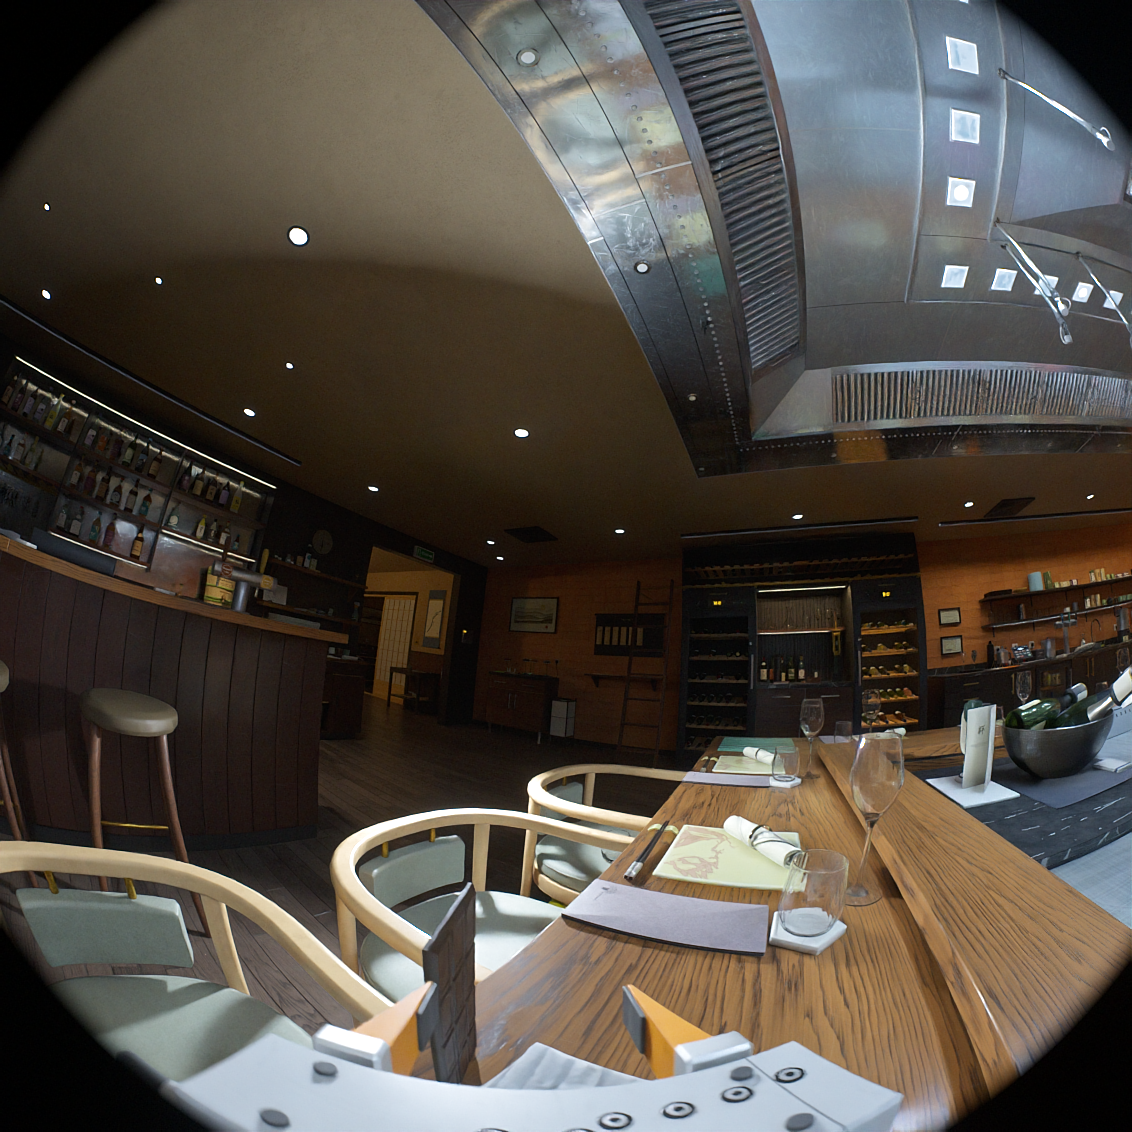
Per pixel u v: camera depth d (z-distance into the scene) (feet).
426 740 13.206
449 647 17.766
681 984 0.712
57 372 3.573
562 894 2.906
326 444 8.680
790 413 5.291
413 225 3.531
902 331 3.595
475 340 5.539
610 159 2.129
